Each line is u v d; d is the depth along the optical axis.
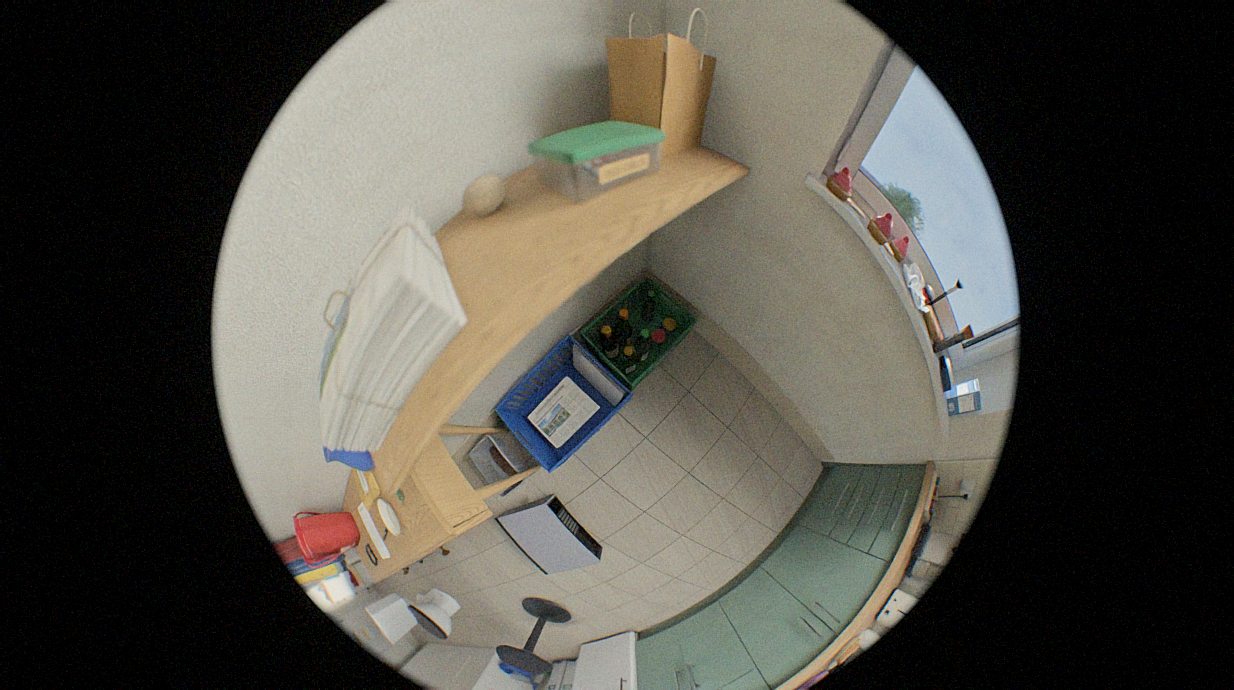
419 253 0.134
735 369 1.064
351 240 0.096
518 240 0.214
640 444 0.954
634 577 0.602
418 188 0.161
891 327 0.189
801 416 0.774
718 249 0.663
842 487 0.410
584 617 0.386
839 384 0.472
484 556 0.597
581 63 0.133
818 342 0.506
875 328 0.250
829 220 0.252
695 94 0.176
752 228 0.488
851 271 0.268
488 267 0.203
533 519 0.663
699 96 0.185
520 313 0.180
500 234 0.222
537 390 1.015
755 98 0.152
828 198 0.194
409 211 0.133
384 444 0.123
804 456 0.809
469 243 0.222
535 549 0.582
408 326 0.114
